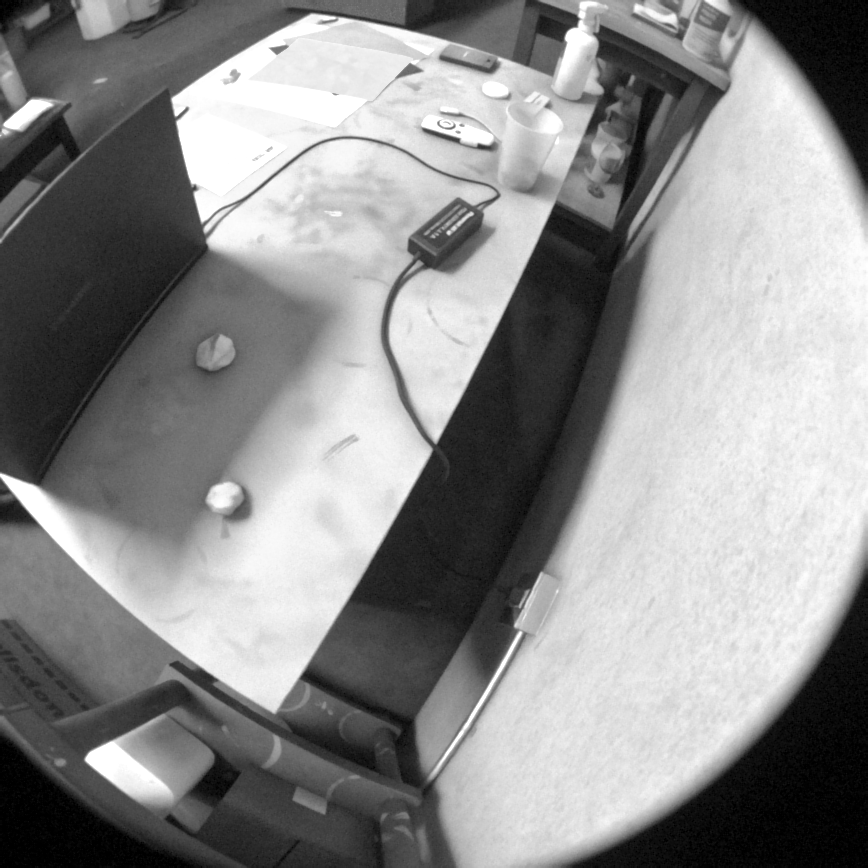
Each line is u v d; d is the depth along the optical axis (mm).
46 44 2709
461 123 711
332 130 688
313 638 393
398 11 2137
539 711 466
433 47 848
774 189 442
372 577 1097
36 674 776
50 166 1753
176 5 2721
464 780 489
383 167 650
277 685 370
